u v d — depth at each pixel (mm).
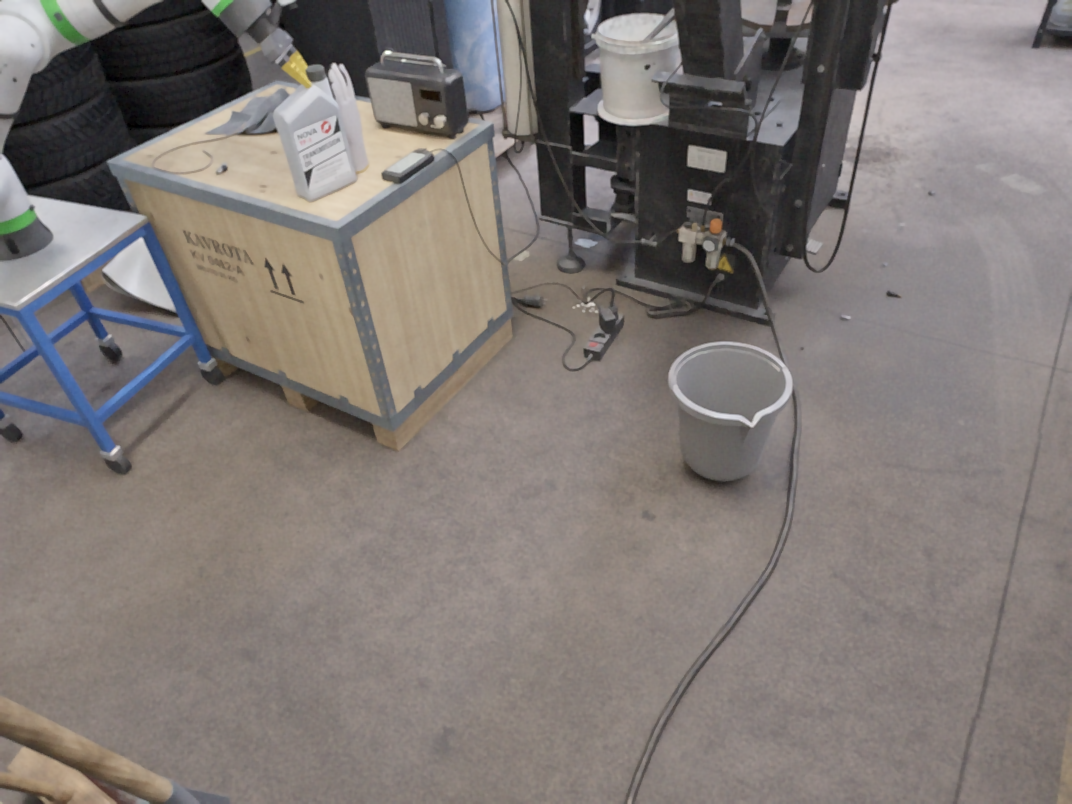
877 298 2572
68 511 2119
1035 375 2251
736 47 2068
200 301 2268
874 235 2853
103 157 2917
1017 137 3333
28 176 2777
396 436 2165
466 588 1847
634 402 2283
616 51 2209
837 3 1988
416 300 2041
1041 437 2075
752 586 1797
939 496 1953
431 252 2032
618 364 2415
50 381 2548
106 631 1830
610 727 1578
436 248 2045
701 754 1527
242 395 2430
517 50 2398
